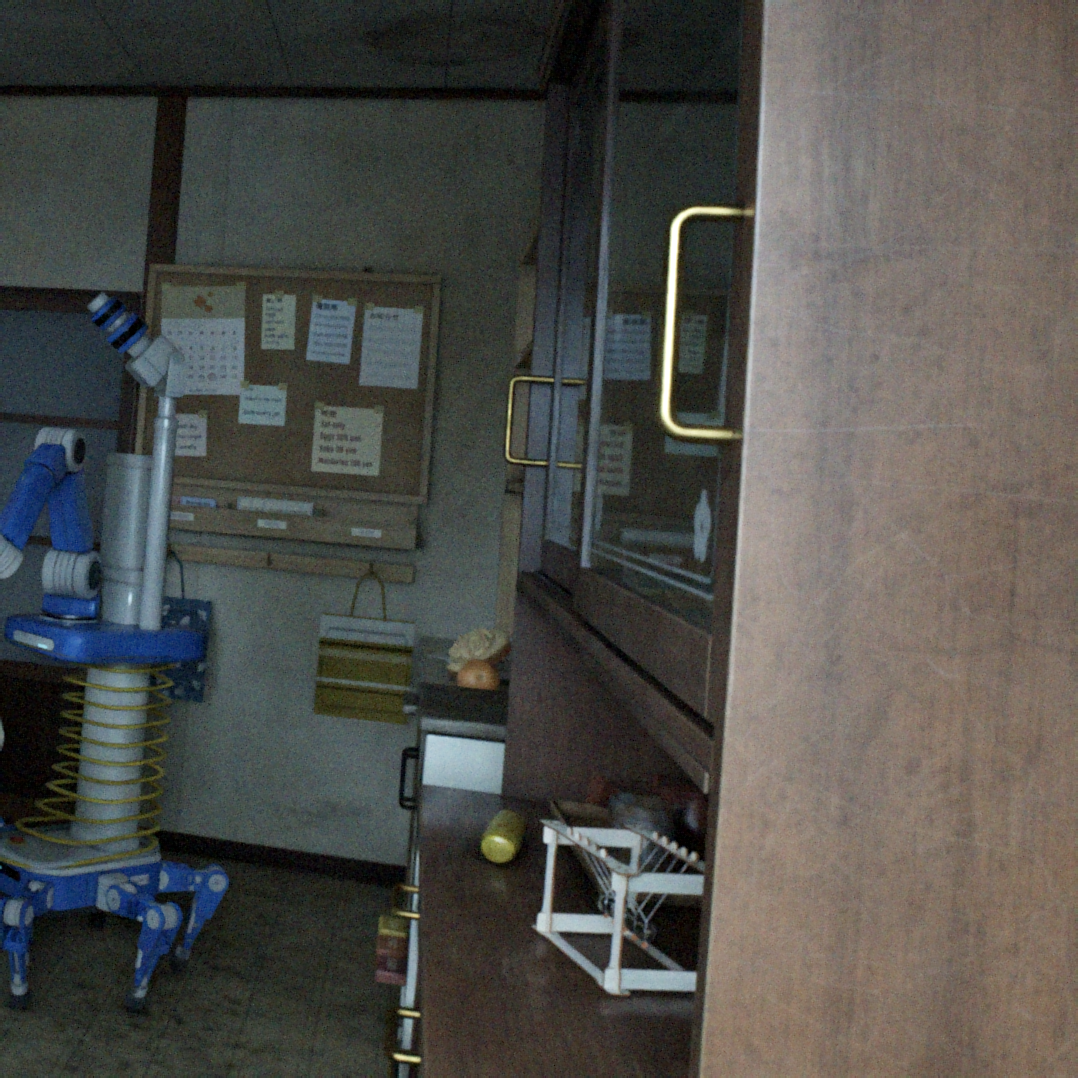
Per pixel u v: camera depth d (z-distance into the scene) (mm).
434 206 3914
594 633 1024
